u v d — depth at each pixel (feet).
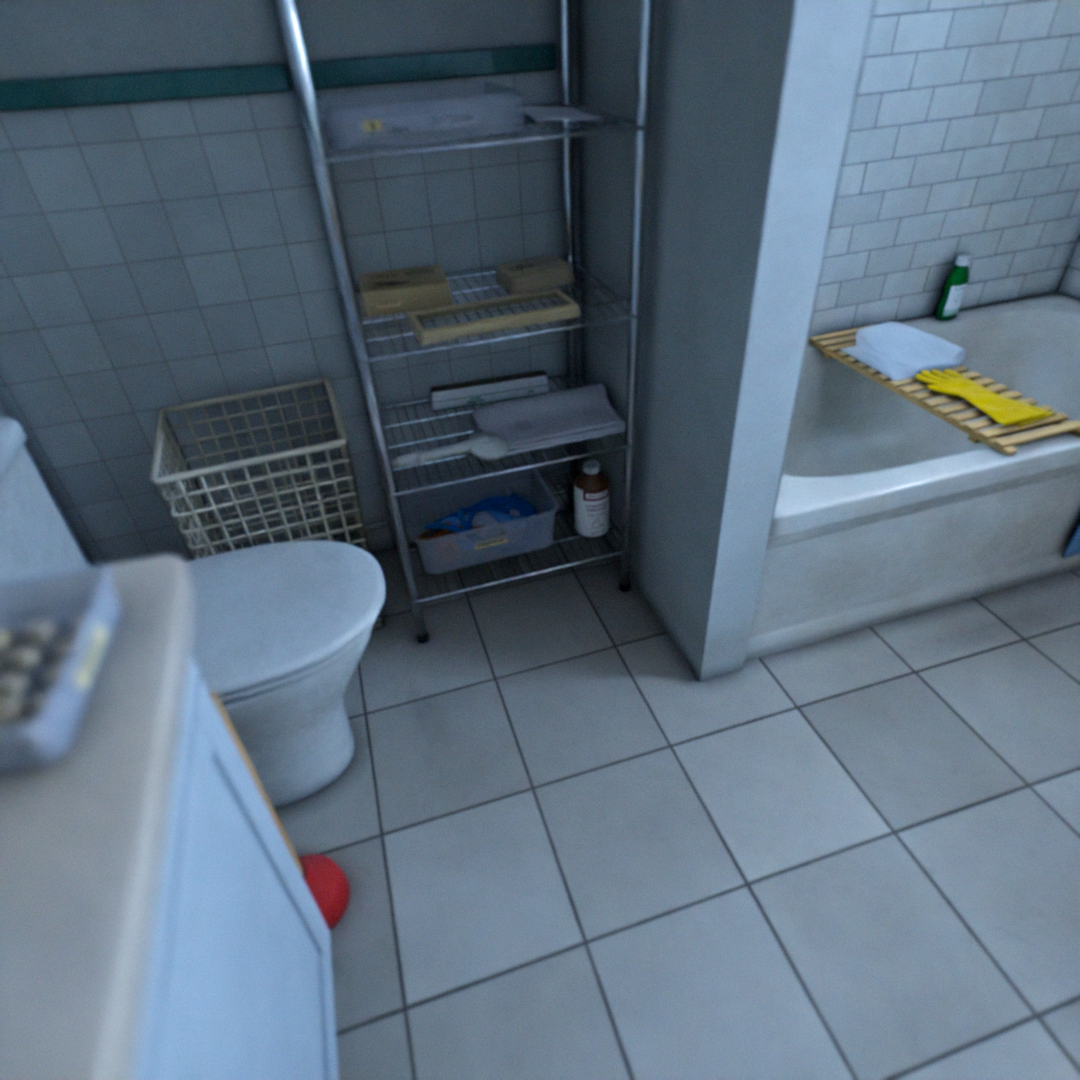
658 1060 3.422
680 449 4.702
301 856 4.144
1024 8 5.662
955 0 5.464
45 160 4.393
